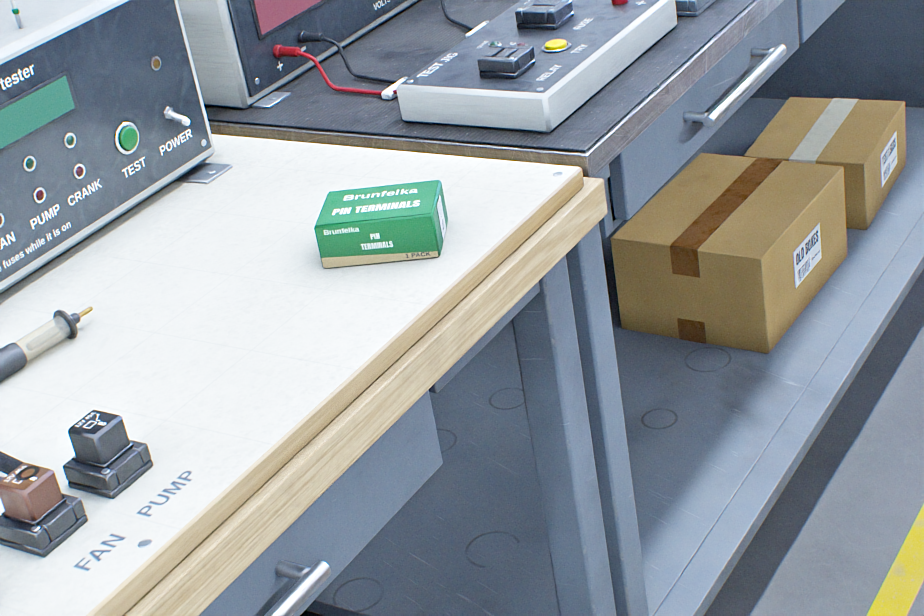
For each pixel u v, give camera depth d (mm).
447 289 1196
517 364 2453
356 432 1096
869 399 2562
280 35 1659
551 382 1441
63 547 965
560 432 1467
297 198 1401
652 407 2279
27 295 1308
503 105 1451
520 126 1453
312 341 1153
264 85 1646
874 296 2464
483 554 2030
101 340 1211
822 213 2466
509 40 1576
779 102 3241
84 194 1361
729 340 2388
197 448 1044
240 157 1516
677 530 2010
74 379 1160
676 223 2428
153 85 1418
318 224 1243
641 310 2457
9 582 940
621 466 1625
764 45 1823
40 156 1312
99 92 1361
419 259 1248
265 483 1029
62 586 928
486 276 1245
